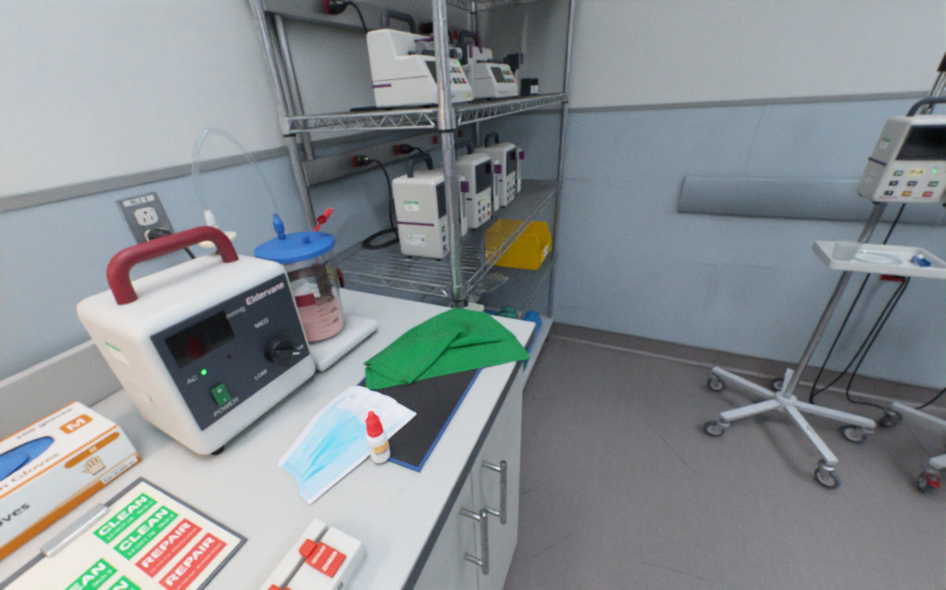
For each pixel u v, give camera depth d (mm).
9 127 541
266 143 909
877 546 1189
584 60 1600
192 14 725
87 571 402
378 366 669
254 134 878
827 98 1350
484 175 1193
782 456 1488
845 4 1236
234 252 563
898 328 1576
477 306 1203
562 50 1616
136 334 417
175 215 753
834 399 1726
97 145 630
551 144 1807
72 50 586
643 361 2044
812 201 1485
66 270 619
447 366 667
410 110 772
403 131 1403
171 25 697
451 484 470
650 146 1643
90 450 477
